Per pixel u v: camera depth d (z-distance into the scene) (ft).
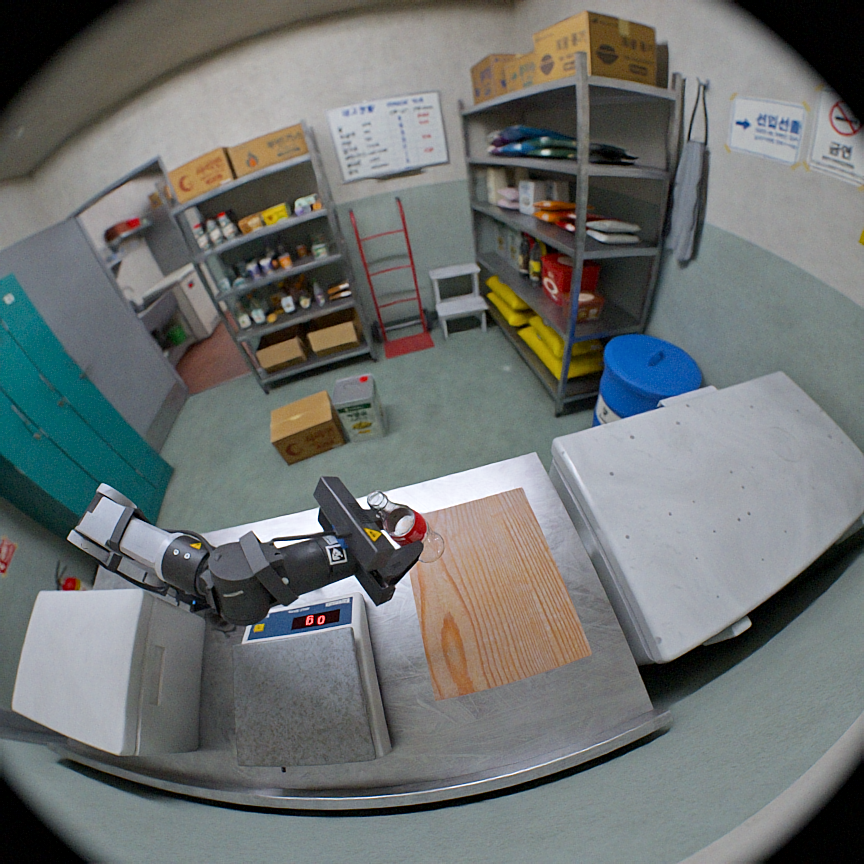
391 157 6.055
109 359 6.202
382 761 1.278
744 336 3.067
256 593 0.904
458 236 7.849
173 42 2.358
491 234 7.929
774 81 1.077
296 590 1.009
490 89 4.216
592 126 3.980
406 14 3.562
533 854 0.499
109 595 1.442
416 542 1.365
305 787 1.184
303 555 1.058
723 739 0.676
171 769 1.185
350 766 1.267
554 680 1.443
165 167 4.800
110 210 8.306
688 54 1.687
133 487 5.689
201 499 6.392
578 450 2.367
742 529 1.667
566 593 1.745
